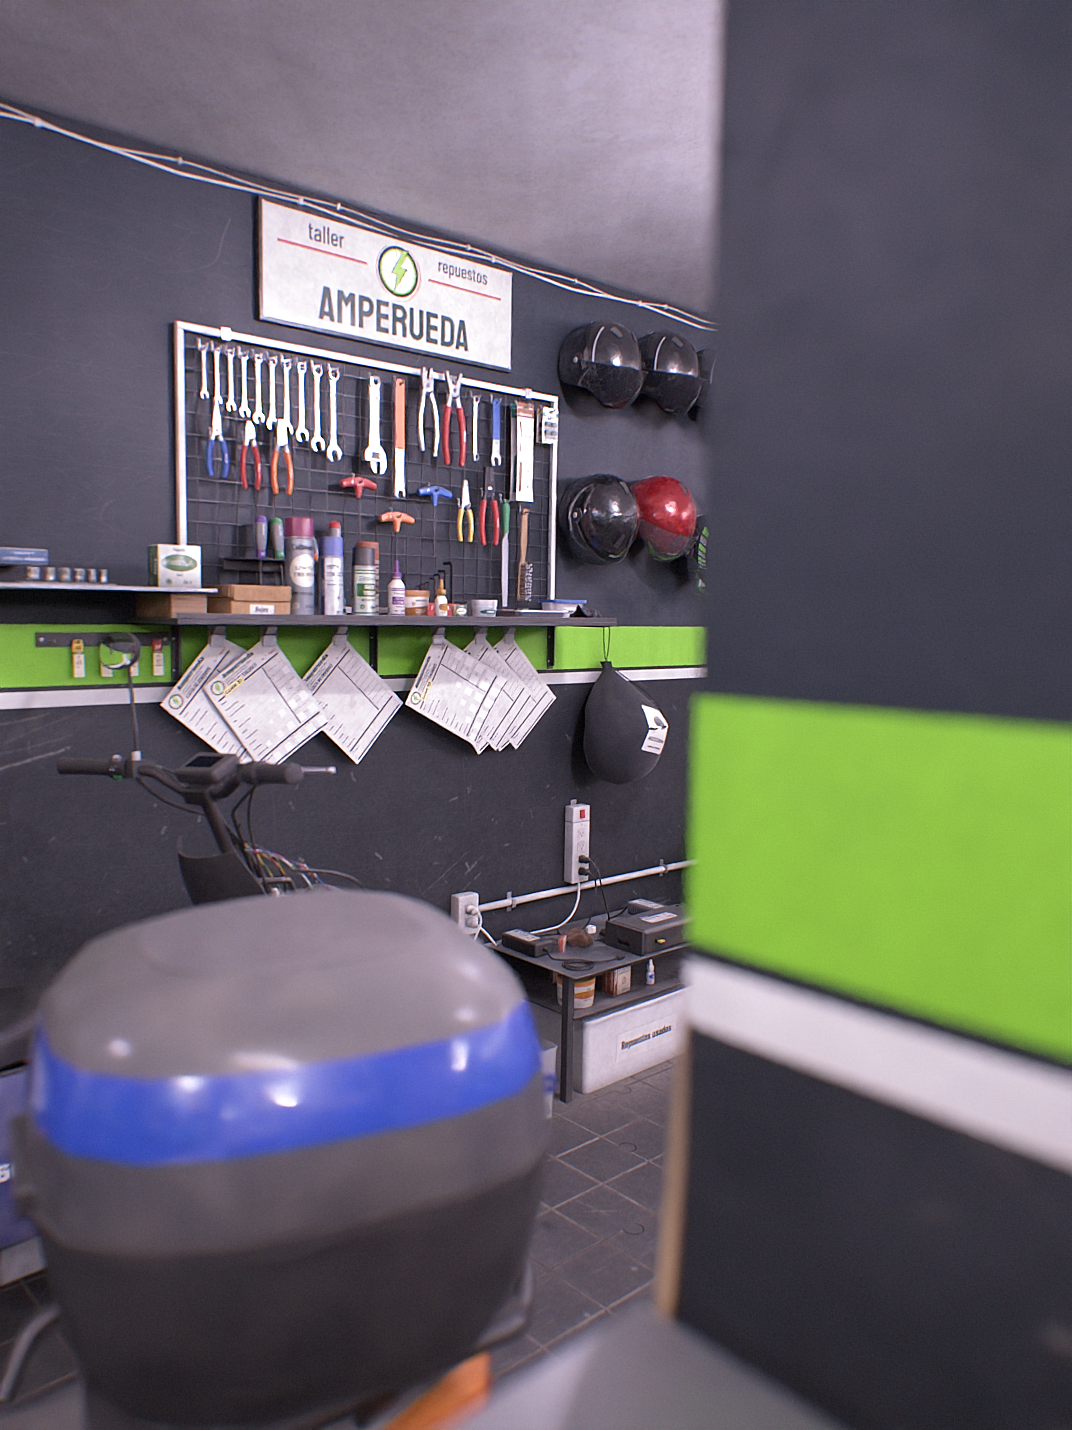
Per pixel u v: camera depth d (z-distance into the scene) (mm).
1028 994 462
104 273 2378
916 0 477
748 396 553
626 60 2022
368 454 2810
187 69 2083
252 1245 785
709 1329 604
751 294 549
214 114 2272
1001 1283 478
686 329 3679
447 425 2968
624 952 3209
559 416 3319
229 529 2623
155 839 2560
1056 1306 460
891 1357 520
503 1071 876
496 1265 891
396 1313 846
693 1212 608
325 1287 814
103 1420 849
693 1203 608
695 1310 611
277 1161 790
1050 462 445
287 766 1832
